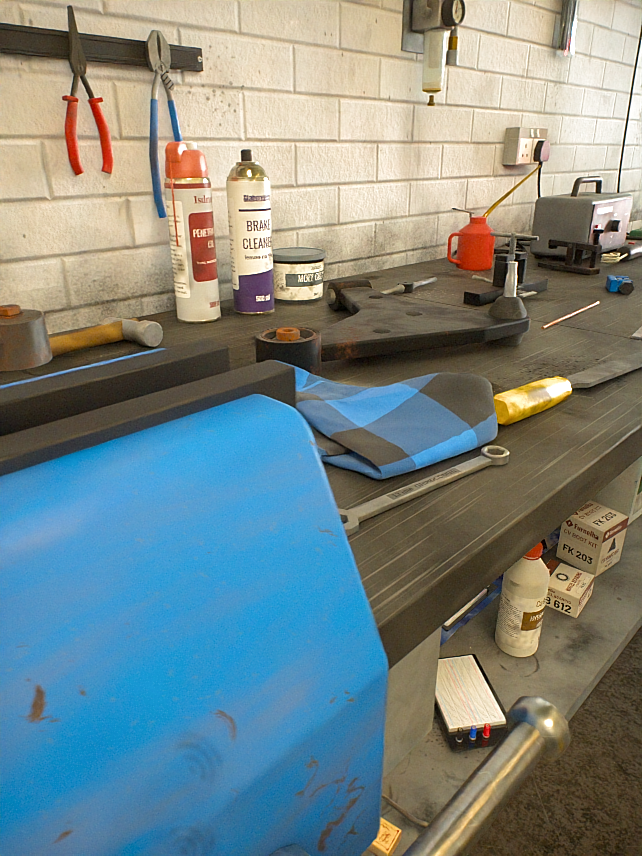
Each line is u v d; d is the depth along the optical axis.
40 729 0.111
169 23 0.880
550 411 0.590
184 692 0.129
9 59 0.755
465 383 0.532
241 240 0.900
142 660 0.125
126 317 0.962
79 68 0.791
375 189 1.273
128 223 0.921
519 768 0.183
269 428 0.155
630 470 1.572
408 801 0.943
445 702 1.090
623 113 1.977
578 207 1.328
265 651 0.143
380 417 0.528
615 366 0.684
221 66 0.955
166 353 0.193
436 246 1.477
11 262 0.823
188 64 0.902
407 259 1.413
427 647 0.490
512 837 1.090
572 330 0.857
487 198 1.571
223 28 0.939
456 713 1.068
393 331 0.721
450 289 1.117
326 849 0.171
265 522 0.148
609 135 1.951
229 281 1.081
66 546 0.119
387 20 1.166
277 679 0.144
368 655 0.163
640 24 1.886
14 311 0.413
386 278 1.218
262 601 0.144
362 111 1.187
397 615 0.334
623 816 1.123
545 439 0.532
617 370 0.670
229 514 0.142
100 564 0.122
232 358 0.748
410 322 0.759
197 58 0.911
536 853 1.065
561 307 0.984
